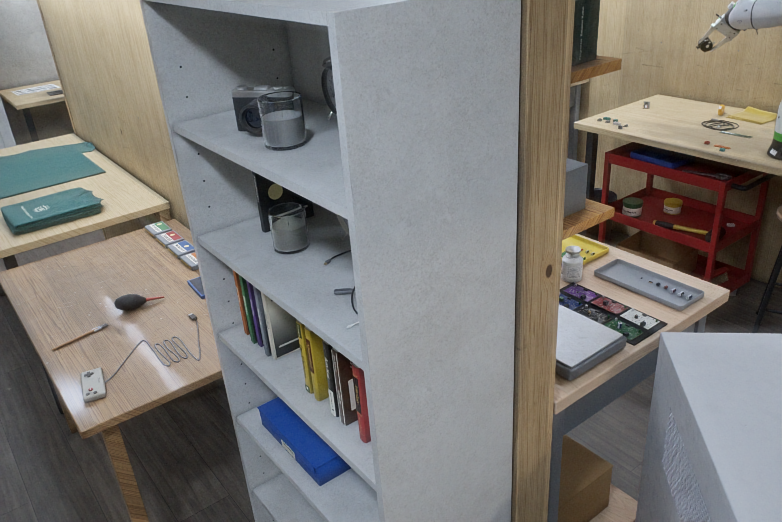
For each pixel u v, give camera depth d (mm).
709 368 1387
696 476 1255
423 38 920
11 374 3176
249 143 1289
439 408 1210
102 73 3023
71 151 3552
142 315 2112
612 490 2086
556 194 1197
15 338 3462
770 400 1289
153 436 2720
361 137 912
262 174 1167
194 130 1398
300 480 1602
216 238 1563
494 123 1058
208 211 1580
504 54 1022
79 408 1717
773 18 2480
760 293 3371
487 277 1172
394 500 1219
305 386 1468
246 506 2360
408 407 1157
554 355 1367
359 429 1310
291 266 1411
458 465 1305
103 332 2038
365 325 1031
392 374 1105
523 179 1134
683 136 2933
